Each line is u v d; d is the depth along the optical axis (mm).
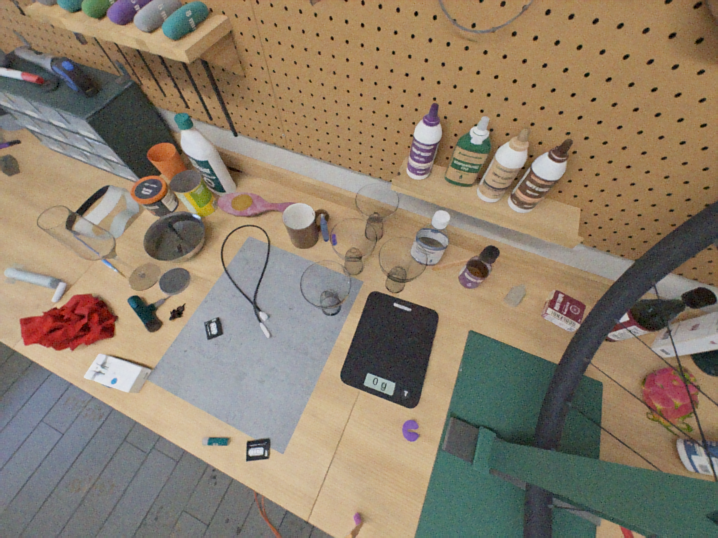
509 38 361
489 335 652
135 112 745
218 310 680
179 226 775
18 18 709
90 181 864
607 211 499
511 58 376
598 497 280
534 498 422
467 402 578
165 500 1253
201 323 666
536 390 587
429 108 476
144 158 810
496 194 497
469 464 531
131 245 762
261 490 526
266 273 723
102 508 1241
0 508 1242
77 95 688
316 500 520
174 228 760
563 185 492
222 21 479
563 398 455
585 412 569
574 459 326
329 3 409
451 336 651
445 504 505
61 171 882
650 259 380
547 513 406
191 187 720
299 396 596
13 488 1273
